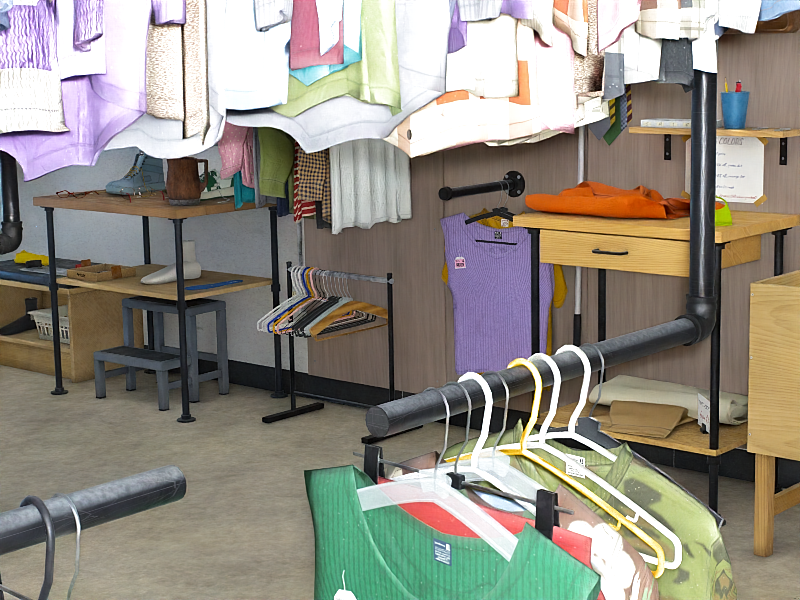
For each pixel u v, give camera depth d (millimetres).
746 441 4626
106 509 1347
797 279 4313
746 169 4792
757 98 4736
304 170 5240
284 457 5340
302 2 1278
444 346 5684
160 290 5956
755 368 4167
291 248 6155
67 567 4271
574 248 4669
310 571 4203
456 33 1419
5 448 5526
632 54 1674
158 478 1395
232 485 5020
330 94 1397
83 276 6241
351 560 1843
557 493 1638
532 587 1601
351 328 5976
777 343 4114
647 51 1659
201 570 4227
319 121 1494
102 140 1161
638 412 4821
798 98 4649
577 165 5196
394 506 1792
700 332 2084
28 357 6800
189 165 5791
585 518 1695
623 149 5071
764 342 4138
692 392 4930
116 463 5305
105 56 1130
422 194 5652
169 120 1280
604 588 1681
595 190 4910
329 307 5637
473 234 5409
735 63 4768
